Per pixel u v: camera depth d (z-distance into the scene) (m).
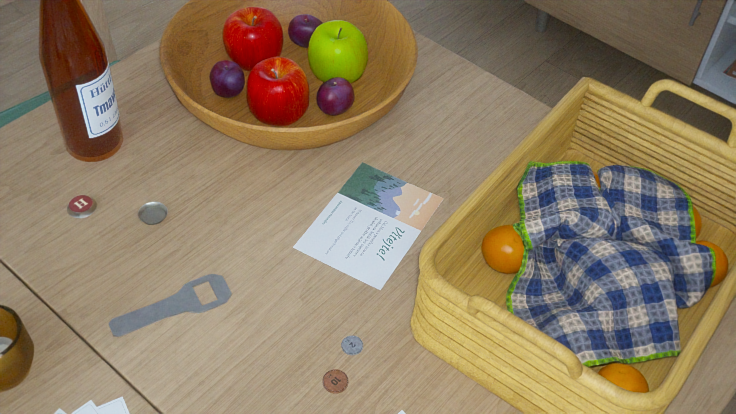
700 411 0.806
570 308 0.831
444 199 0.969
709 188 0.932
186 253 0.901
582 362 0.779
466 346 0.786
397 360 0.827
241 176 0.978
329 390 0.800
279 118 1.001
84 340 0.831
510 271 0.869
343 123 0.947
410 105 1.072
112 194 0.951
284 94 0.982
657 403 0.689
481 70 1.124
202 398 0.791
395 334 0.847
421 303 0.803
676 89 0.902
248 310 0.858
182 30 1.072
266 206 0.950
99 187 0.957
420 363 0.826
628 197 0.902
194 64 1.077
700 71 2.124
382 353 0.832
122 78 1.080
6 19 2.356
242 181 0.973
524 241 0.854
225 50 1.111
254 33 1.044
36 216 0.925
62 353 0.815
